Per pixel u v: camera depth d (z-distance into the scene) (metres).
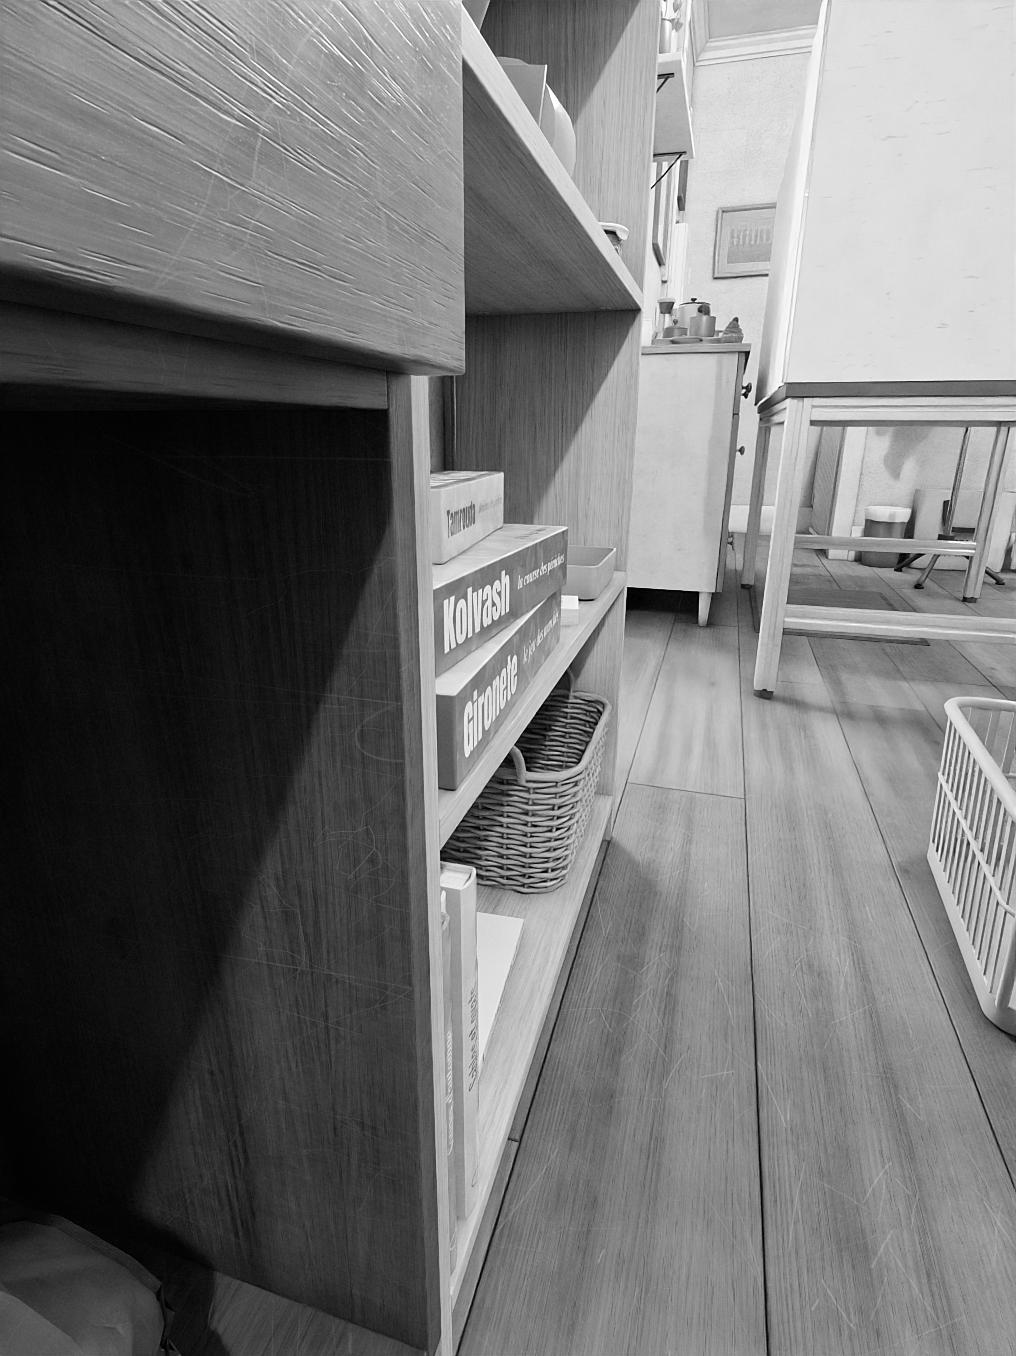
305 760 0.262
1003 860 0.749
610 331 0.896
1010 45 1.240
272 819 0.275
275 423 0.226
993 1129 0.652
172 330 0.126
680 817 1.178
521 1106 0.671
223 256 0.113
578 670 1.041
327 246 0.141
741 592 2.853
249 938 0.298
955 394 1.417
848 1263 0.546
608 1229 0.568
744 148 3.999
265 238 0.123
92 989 0.339
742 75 3.906
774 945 0.884
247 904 0.292
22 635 0.284
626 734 1.501
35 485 0.260
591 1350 0.493
